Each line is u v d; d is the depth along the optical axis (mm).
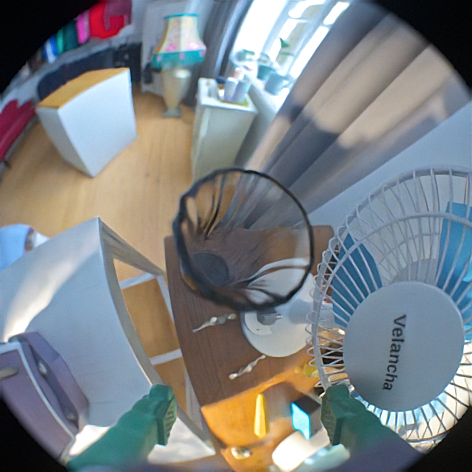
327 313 164
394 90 59
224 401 193
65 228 769
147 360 203
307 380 247
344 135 171
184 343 210
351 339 70
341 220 376
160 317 894
